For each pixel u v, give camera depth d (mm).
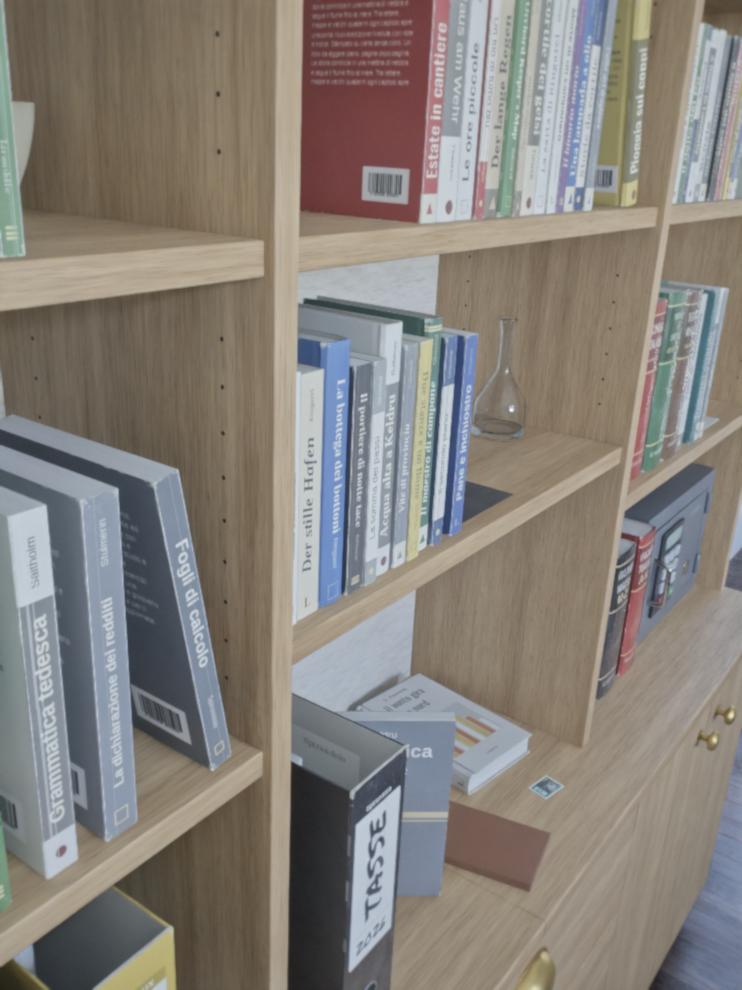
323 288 1074
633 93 969
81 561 528
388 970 887
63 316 695
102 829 597
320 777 754
